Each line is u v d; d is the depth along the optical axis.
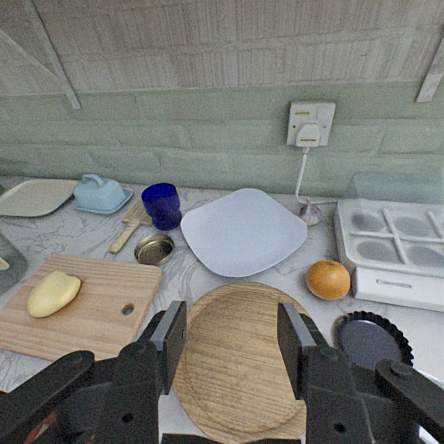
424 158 0.527
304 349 0.085
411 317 0.392
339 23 0.410
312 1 0.400
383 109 0.480
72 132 0.705
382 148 0.531
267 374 0.333
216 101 0.548
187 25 0.463
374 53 0.426
